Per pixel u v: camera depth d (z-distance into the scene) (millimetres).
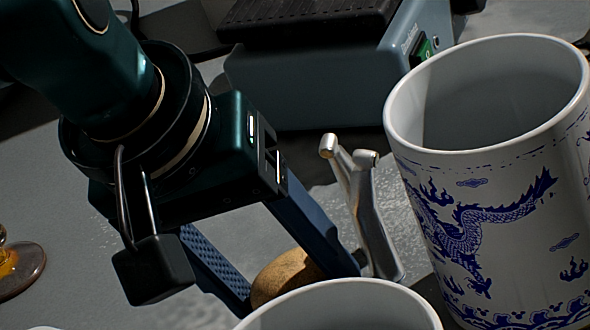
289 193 625
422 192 618
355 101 826
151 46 603
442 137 679
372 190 687
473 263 625
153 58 597
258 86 850
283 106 853
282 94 847
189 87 567
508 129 685
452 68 664
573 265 619
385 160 819
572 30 861
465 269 632
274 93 849
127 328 776
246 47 856
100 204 612
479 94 674
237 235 811
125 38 560
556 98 657
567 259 616
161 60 593
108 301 804
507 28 892
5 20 519
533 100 668
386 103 640
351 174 685
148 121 568
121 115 559
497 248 612
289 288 683
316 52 819
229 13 853
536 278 619
